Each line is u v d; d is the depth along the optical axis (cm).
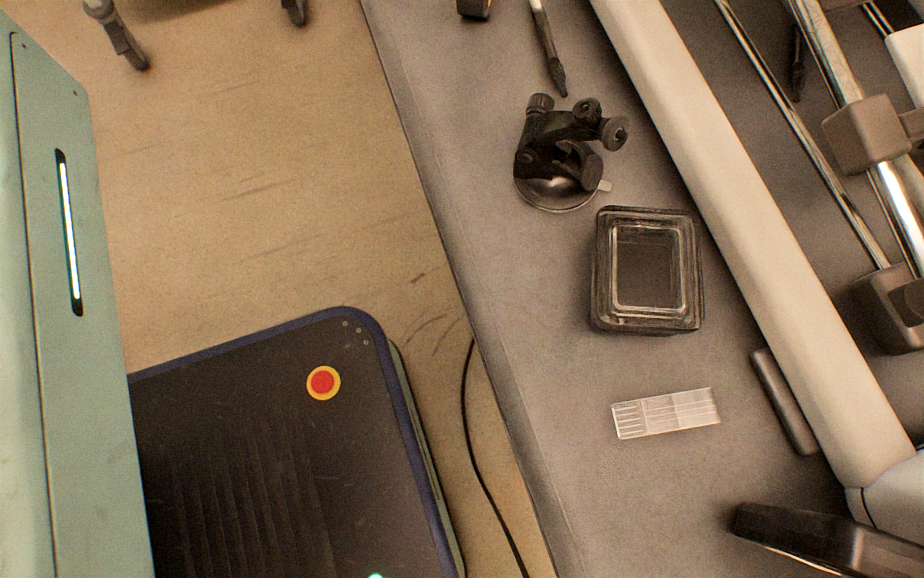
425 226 113.3
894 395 40.5
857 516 35.4
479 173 47.2
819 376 36.0
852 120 32.3
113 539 22.9
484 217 45.9
